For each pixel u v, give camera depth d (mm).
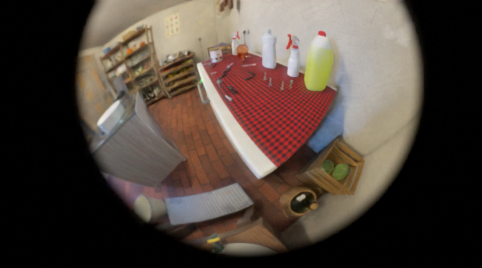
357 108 324
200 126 1219
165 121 1193
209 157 817
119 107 205
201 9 1684
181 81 1767
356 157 211
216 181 552
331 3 271
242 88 485
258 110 357
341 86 438
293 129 268
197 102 1684
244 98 421
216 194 334
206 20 1913
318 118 280
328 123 577
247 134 273
